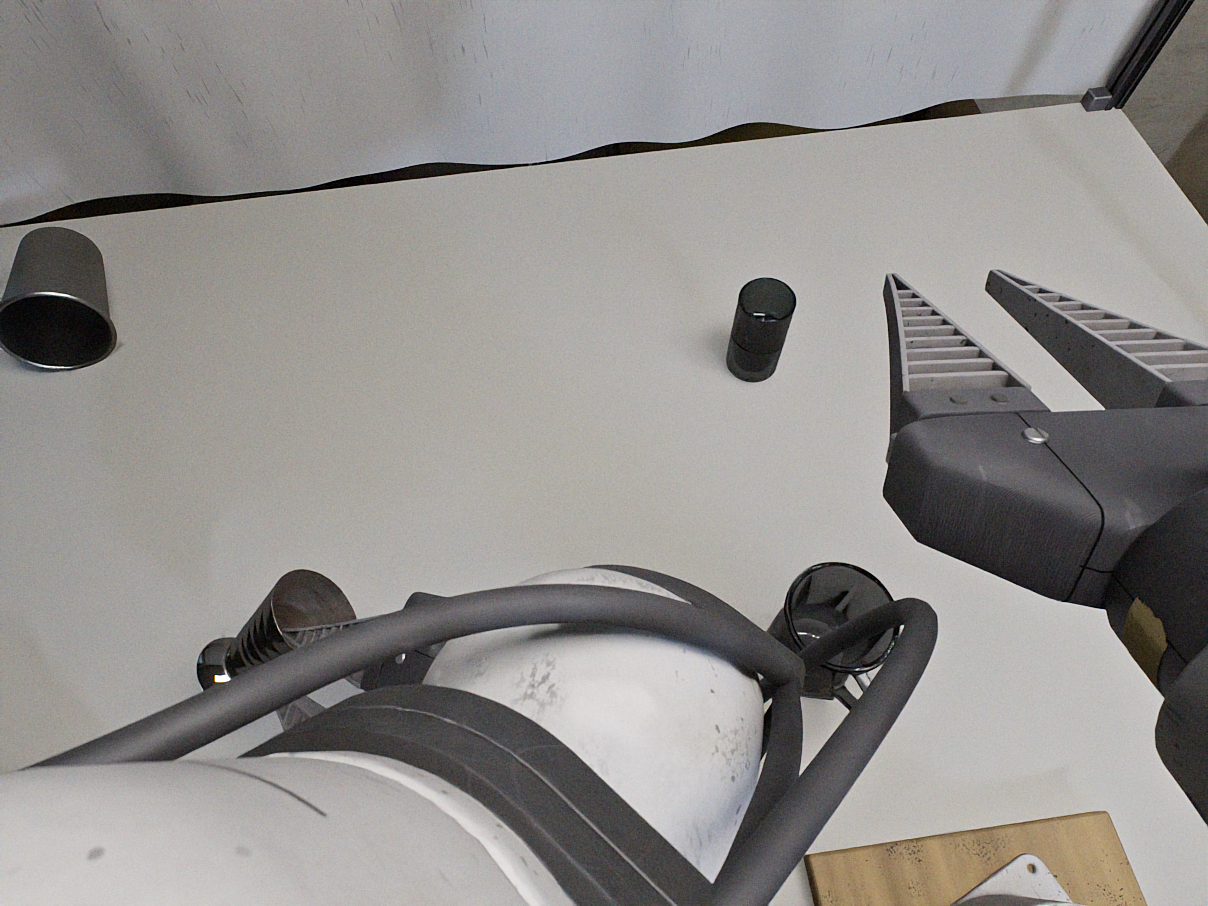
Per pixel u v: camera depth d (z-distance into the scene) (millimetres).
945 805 465
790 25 698
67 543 576
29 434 627
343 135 729
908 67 737
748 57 722
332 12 626
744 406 616
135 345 671
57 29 615
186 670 524
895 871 434
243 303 691
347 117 713
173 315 687
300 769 76
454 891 68
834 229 711
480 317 673
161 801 54
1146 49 721
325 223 739
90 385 650
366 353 657
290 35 636
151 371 656
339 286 697
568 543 561
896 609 200
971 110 1046
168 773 61
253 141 712
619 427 610
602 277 692
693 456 594
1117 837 439
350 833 64
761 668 167
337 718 103
